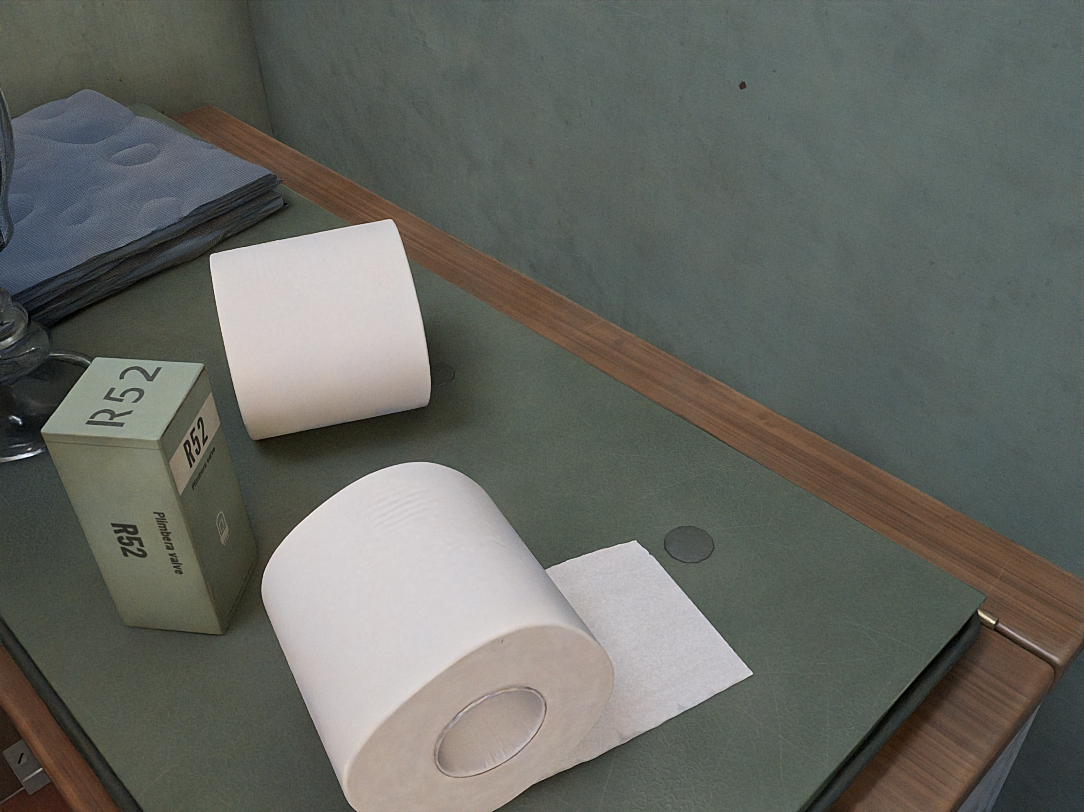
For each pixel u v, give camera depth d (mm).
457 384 507
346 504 331
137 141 660
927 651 380
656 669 376
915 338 514
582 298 692
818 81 486
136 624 395
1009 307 469
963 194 460
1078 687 540
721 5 506
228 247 611
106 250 558
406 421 486
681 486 449
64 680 379
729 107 531
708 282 600
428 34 682
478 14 637
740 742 353
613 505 441
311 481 457
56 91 759
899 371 530
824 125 495
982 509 532
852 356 548
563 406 492
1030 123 424
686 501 442
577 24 581
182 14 799
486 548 314
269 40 833
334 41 766
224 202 605
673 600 401
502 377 510
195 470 358
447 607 294
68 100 712
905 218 486
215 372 518
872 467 500
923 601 398
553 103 625
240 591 405
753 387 613
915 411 534
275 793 343
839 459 505
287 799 341
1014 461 505
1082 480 482
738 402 539
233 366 421
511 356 523
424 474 340
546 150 650
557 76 612
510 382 507
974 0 417
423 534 315
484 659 288
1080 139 413
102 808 371
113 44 773
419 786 307
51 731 395
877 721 359
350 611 305
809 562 415
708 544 422
